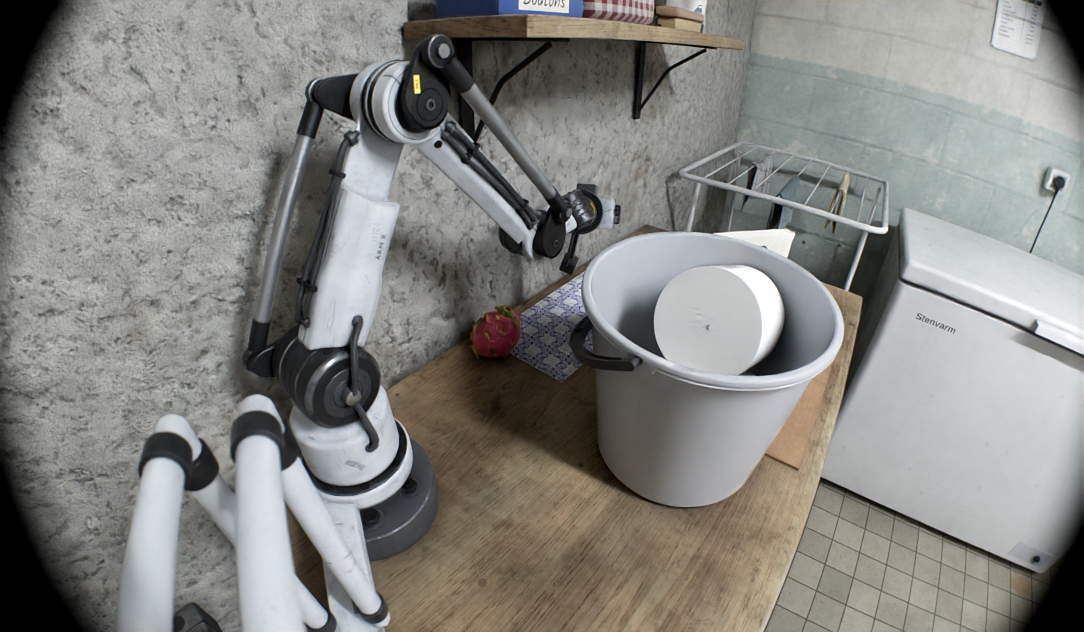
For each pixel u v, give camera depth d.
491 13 0.421
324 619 0.280
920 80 1.212
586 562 0.455
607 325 0.412
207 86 0.348
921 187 1.353
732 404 0.378
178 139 0.345
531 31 0.395
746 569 0.440
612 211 0.720
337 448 0.381
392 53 0.496
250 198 0.426
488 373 0.716
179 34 0.307
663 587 0.429
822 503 1.322
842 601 1.029
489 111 0.373
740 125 1.703
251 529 0.119
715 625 0.389
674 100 1.152
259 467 0.145
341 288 0.354
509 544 0.472
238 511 0.127
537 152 0.782
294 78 0.416
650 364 0.376
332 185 0.348
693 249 0.581
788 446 0.582
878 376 1.124
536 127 0.756
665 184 1.288
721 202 1.834
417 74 0.319
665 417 0.415
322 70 0.438
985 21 0.983
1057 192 0.987
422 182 0.606
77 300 0.305
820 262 1.720
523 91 0.698
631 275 0.578
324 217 0.353
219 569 0.508
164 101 0.321
